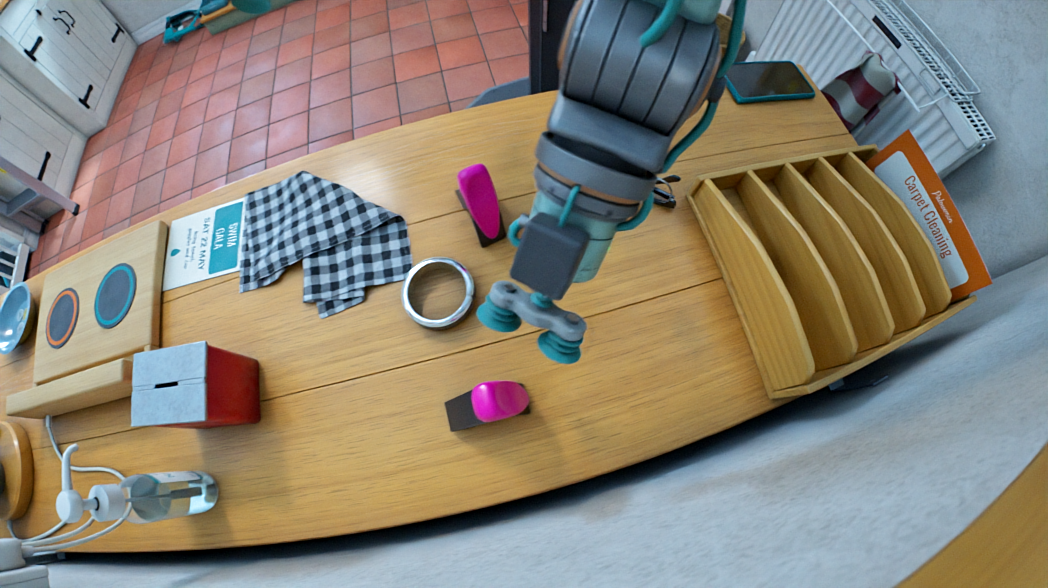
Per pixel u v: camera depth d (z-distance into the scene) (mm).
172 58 1722
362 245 415
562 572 192
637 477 381
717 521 194
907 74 682
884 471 156
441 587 206
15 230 1198
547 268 206
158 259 405
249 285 407
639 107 179
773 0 1126
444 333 392
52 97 1229
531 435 361
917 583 52
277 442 354
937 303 340
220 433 354
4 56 900
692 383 376
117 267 393
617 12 154
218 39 1742
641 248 422
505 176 451
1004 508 54
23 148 1111
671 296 405
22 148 1105
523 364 383
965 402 174
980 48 547
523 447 358
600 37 159
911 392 255
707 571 143
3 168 937
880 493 137
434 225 431
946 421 167
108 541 300
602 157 192
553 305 277
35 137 1182
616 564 183
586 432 362
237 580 258
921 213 373
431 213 435
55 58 1166
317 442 355
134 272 391
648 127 195
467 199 353
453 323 381
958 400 183
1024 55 454
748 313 383
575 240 197
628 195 198
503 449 357
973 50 566
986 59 544
